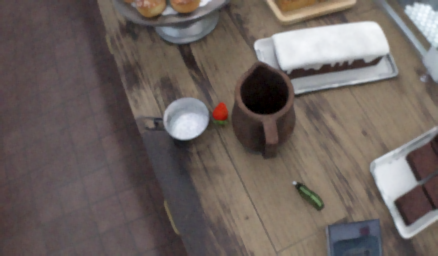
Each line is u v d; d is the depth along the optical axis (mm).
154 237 1494
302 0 859
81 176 1634
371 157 740
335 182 726
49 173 1654
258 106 779
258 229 702
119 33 938
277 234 694
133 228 1516
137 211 1546
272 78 661
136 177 1612
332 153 752
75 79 1870
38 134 1751
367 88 808
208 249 693
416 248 647
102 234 1513
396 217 675
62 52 1964
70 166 1660
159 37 918
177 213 728
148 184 1594
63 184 1624
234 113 682
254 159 762
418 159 695
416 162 693
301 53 760
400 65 828
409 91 796
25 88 1887
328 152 754
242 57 869
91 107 1785
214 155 773
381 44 761
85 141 1708
